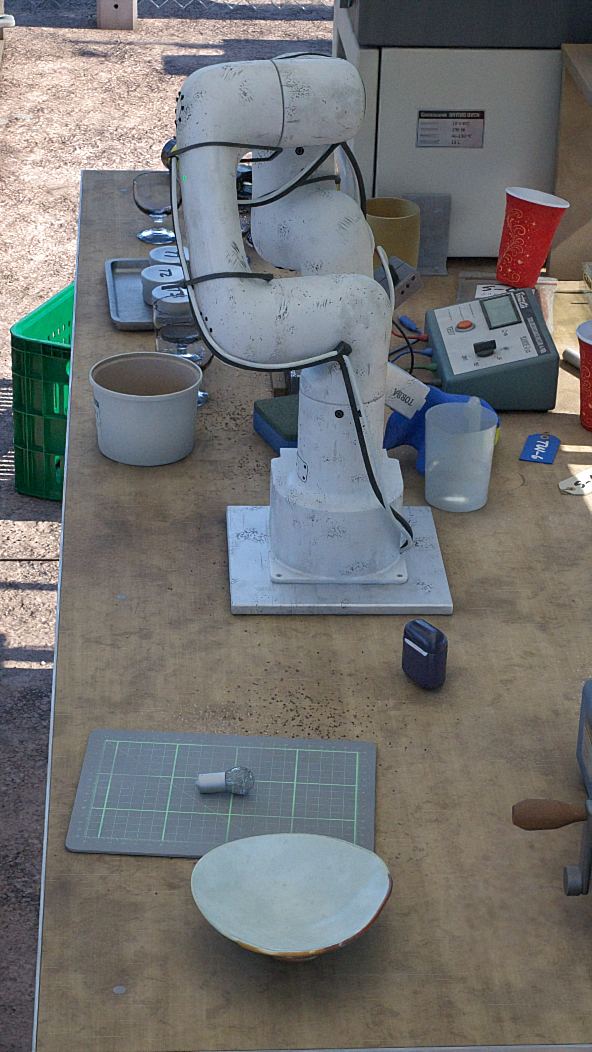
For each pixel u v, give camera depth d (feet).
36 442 13.439
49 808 6.090
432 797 6.188
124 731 6.413
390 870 5.887
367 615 7.060
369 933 5.651
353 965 5.538
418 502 7.758
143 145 19.526
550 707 6.615
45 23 22.867
